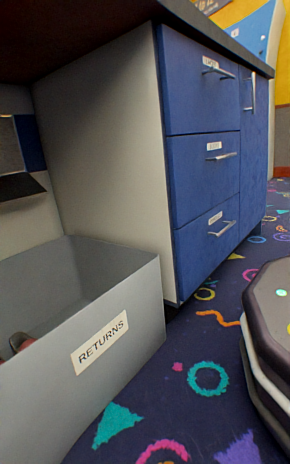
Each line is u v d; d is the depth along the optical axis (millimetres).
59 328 449
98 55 621
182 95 599
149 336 694
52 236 1004
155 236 713
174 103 577
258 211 1298
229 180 915
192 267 764
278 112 3004
